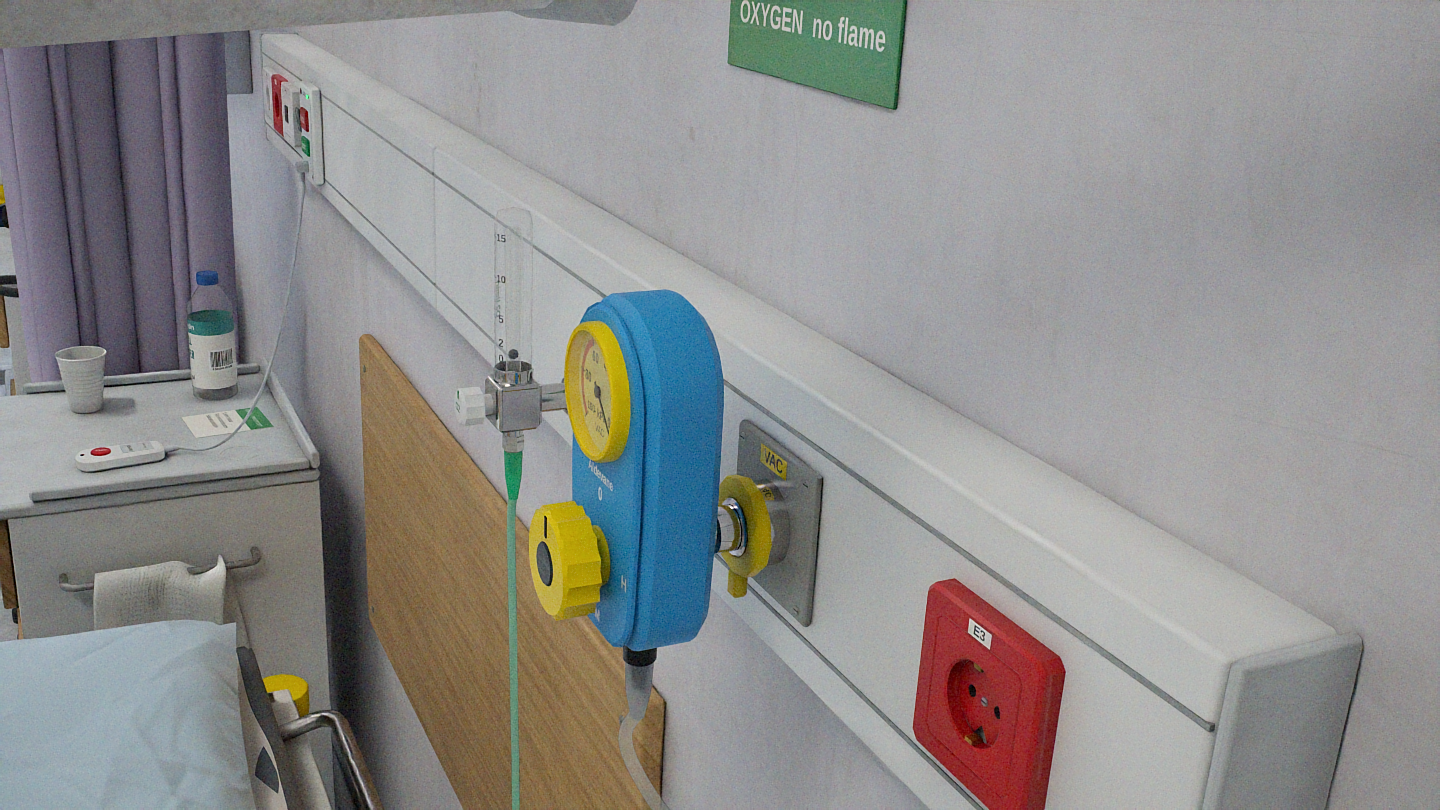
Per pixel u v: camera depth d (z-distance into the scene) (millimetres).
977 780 615
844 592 728
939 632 630
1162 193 576
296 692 1909
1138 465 606
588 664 1228
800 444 755
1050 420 657
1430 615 483
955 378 722
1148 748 530
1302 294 518
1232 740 491
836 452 720
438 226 1385
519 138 1319
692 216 990
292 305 2628
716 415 687
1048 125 636
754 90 887
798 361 783
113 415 2241
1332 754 520
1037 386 663
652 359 673
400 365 1867
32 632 1987
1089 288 623
